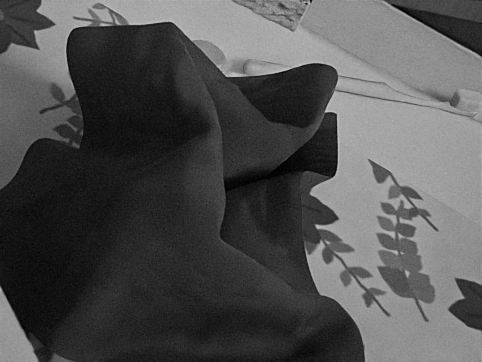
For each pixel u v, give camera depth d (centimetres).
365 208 74.4
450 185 79.2
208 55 79.3
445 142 82.6
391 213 74.9
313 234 71.0
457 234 75.6
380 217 74.3
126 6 81.4
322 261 69.6
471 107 85.3
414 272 71.6
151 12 81.9
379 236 72.9
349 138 79.2
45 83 72.6
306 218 71.8
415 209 76.0
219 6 85.2
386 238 73.0
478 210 78.3
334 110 80.9
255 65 79.8
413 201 76.5
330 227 72.0
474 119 86.2
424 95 85.9
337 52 86.1
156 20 81.4
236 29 83.9
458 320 69.9
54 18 77.6
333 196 74.2
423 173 79.2
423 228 74.9
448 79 88.9
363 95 82.9
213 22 83.6
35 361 43.3
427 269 72.2
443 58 90.8
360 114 81.6
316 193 73.8
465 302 71.2
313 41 86.1
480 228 76.9
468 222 76.9
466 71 90.6
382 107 83.1
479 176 81.1
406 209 75.7
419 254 73.0
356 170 76.8
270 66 80.2
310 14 88.9
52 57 74.6
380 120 81.9
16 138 68.3
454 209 77.5
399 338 67.2
